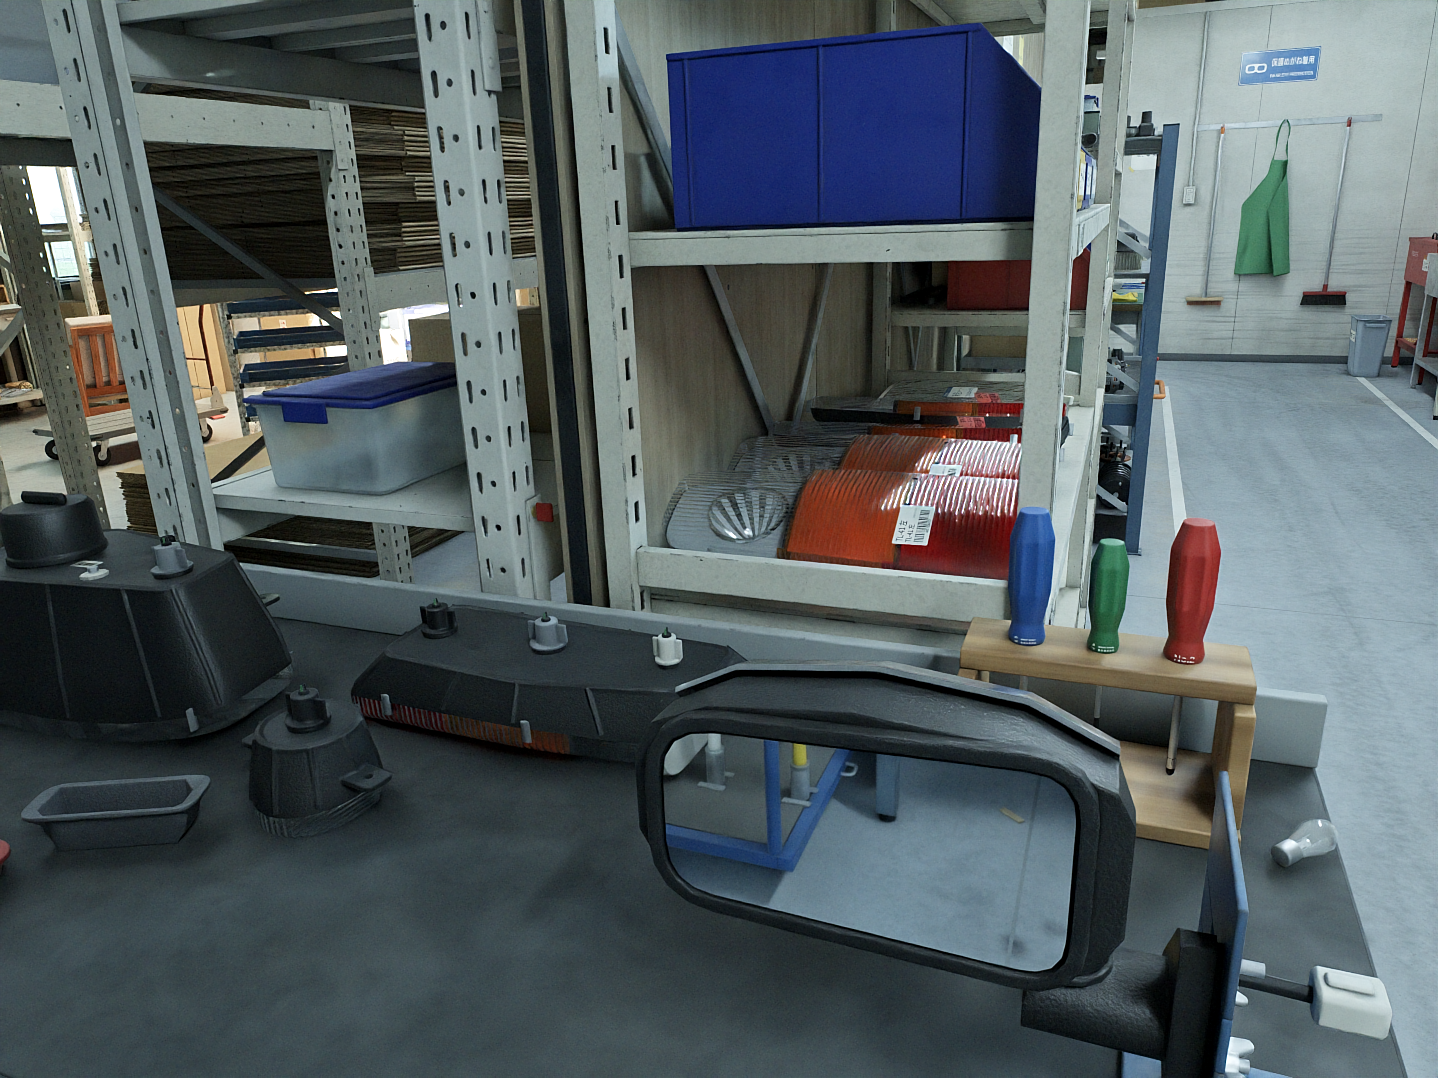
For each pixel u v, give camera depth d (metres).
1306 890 0.678
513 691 0.859
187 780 0.797
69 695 0.926
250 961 0.651
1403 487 4.480
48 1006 0.620
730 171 0.955
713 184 0.965
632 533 1.054
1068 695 0.877
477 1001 0.611
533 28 0.923
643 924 0.671
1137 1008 0.451
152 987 0.632
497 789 0.835
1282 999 0.589
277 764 0.763
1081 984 0.458
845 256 0.920
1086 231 1.079
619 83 1.040
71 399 3.737
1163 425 5.830
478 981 0.626
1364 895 1.932
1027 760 0.410
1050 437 0.862
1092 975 0.459
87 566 0.953
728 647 0.904
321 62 1.467
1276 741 0.823
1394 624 3.104
